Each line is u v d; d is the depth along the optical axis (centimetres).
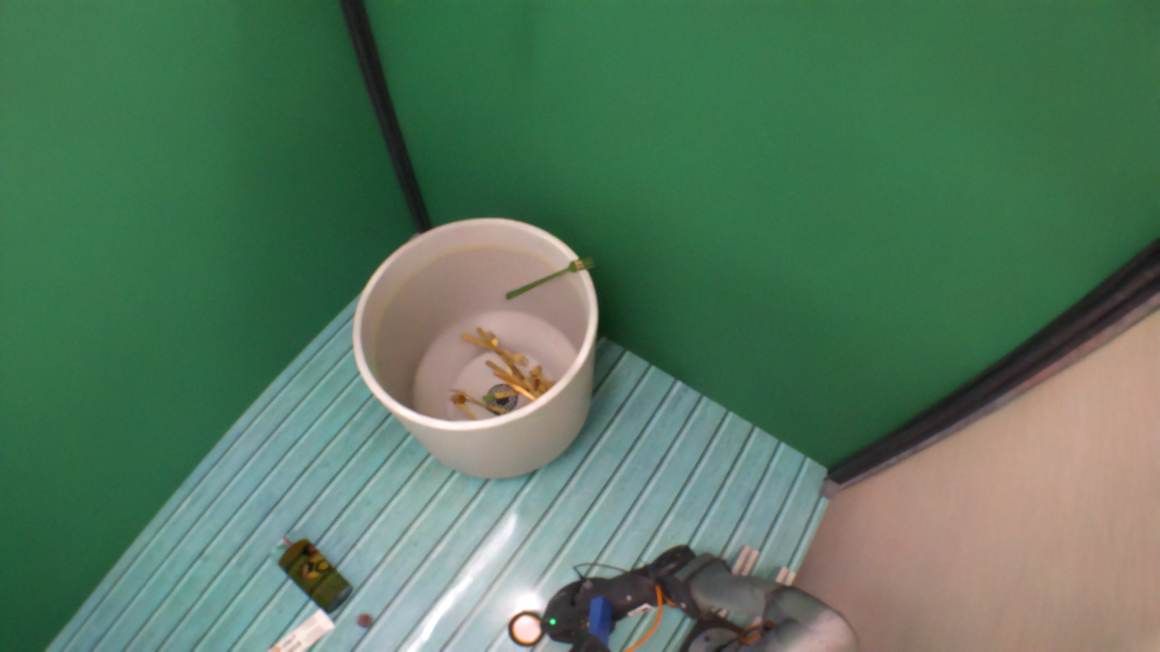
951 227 41.9
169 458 78.2
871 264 51.8
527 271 84.9
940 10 29.1
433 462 90.4
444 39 64.6
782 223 55.9
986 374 49.6
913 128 37.7
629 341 101.1
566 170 72.5
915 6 30.1
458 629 74.4
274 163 72.9
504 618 75.9
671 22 44.5
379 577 78.2
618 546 83.3
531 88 63.2
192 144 57.9
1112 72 23.4
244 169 68.2
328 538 81.1
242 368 87.6
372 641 72.0
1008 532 53.9
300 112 72.1
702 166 57.0
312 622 71.5
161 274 62.9
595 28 50.1
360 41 71.3
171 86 50.7
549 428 68.6
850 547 102.2
